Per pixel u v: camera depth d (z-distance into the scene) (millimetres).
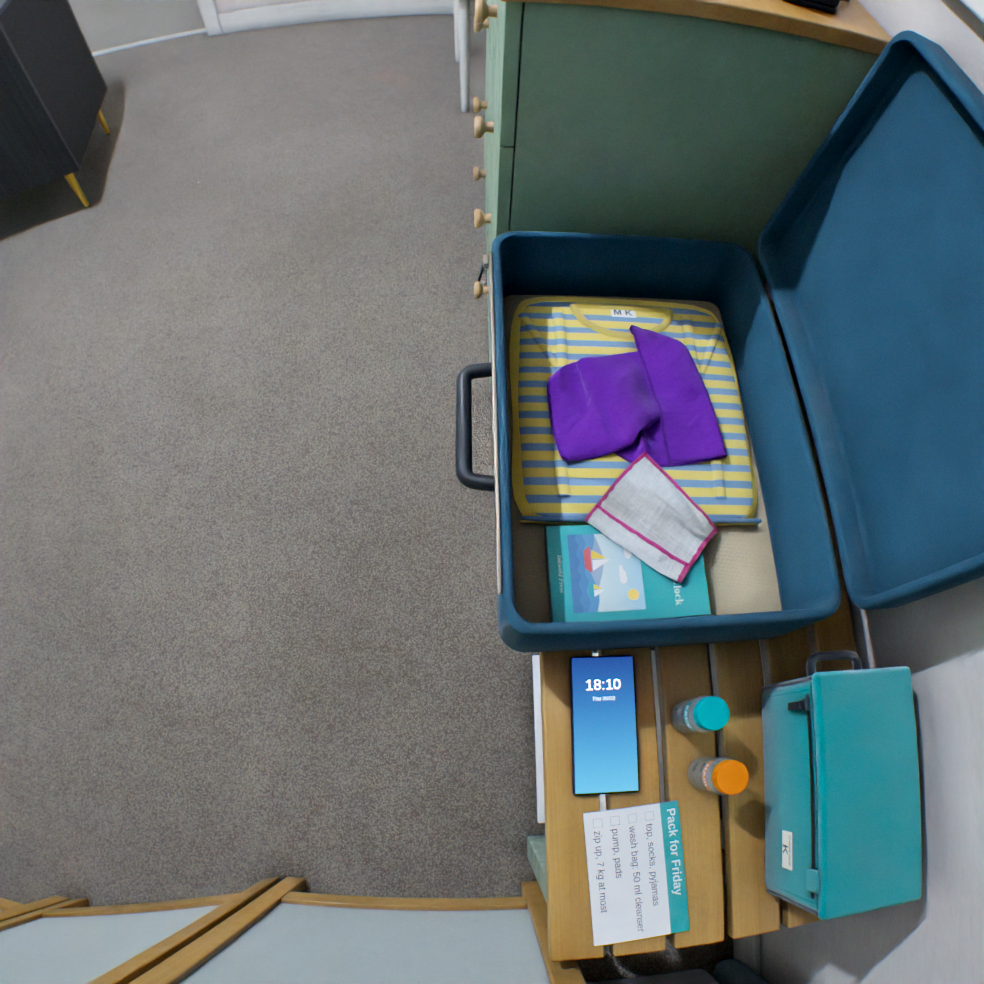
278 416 1269
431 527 1180
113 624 1082
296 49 1894
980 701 444
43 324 1374
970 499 433
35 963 481
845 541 562
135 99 1797
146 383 1300
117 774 970
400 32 1937
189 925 625
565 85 581
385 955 597
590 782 589
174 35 1998
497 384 636
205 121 1711
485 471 1229
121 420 1261
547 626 538
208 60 1888
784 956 724
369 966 560
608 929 534
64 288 1423
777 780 561
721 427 731
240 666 1064
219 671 1058
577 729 610
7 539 1141
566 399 737
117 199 1563
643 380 741
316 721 1032
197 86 1809
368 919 734
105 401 1280
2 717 991
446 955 603
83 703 1017
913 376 502
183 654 1067
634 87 580
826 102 570
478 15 639
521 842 959
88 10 2222
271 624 1097
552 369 757
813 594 594
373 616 1110
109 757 981
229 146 1648
